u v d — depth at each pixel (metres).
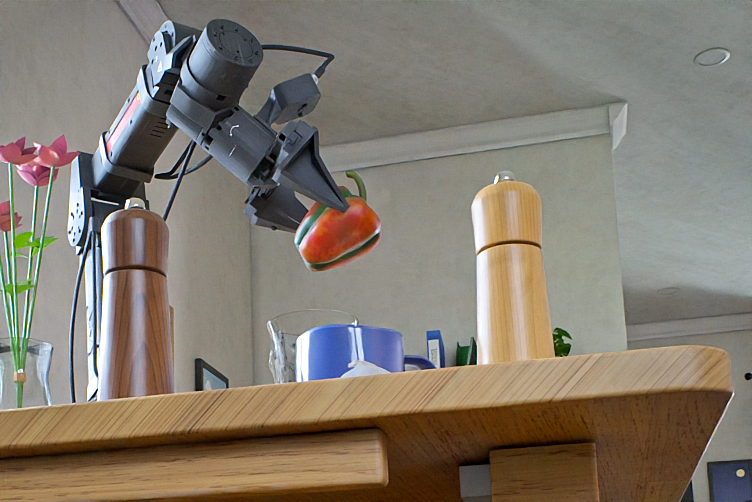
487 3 3.570
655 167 4.799
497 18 3.654
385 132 4.411
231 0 3.512
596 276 4.219
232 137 1.117
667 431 0.674
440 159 4.445
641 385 0.578
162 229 0.789
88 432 0.653
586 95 4.170
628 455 0.749
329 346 0.824
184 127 1.130
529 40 3.789
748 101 4.252
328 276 4.490
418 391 0.607
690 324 6.963
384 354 0.827
